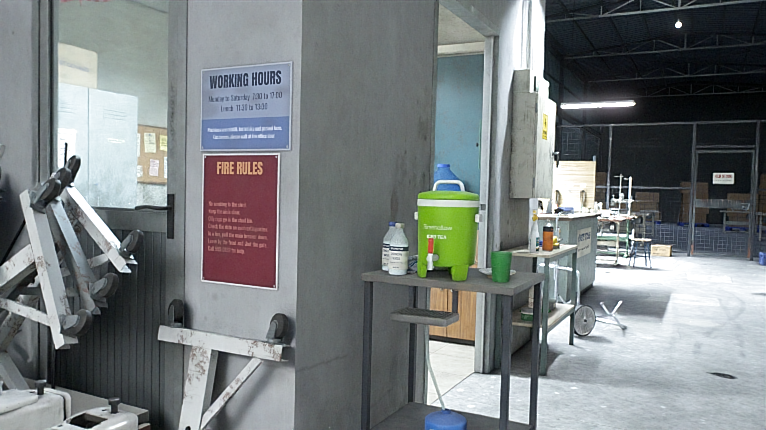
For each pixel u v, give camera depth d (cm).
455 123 501.8
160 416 229.6
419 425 236.6
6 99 264.8
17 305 190.8
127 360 236.3
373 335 246.7
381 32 241.8
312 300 206.8
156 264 228.4
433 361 405.7
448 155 505.3
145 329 231.9
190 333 209.1
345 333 227.0
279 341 195.5
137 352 234.2
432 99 288.2
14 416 119.8
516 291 202.5
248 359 208.3
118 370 238.7
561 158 2335.1
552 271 619.1
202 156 215.1
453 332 452.0
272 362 203.7
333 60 211.9
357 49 226.0
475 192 495.7
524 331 460.1
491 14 360.3
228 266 210.3
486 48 376.1
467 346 448.0
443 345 449.1
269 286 202.6
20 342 265.0
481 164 379.5
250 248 205.8
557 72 2213.9
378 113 242.4
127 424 116.8
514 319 400.8
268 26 200.7
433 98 288.5
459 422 219.0
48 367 257.7
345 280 225.4
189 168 218.1
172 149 221.5
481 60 490.4
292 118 197.4
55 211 204.6
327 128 210.4
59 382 255.1
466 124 497.6
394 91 253.9
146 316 231.5
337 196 218.0
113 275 189.2
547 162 428.9
